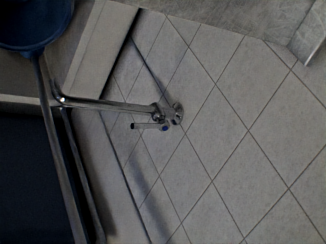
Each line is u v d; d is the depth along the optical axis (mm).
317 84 687
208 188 905
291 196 711
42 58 1495
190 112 988
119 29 1250
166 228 1025
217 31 930
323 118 671
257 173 786
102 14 1195
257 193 781
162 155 1072
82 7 1238
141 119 1182
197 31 994
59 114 1628
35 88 1345
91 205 1299
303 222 683
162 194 1055
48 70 1452
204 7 605
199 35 986
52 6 1291
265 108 785
